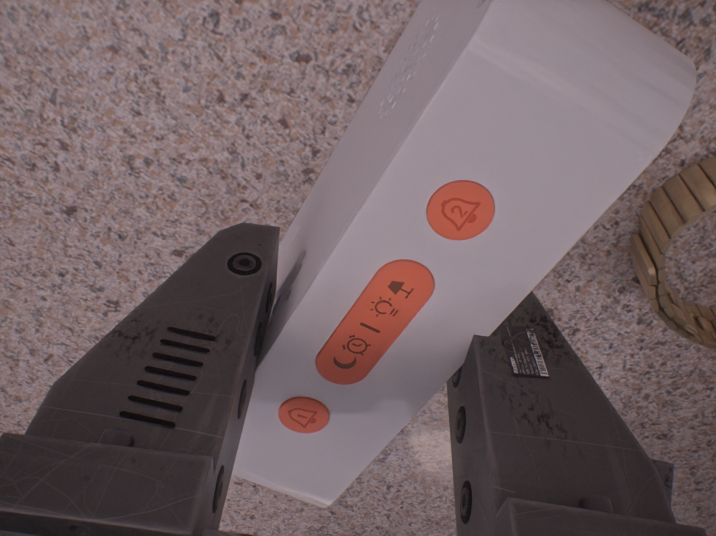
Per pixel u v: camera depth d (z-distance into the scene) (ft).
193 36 0.581
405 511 1.007
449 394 0.487
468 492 0.390
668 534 0.317
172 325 0.407
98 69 0.604
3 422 0.928
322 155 0.645
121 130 0.641
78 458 0.304
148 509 0.288
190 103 0.620
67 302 0.782
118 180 0.675
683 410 0.838
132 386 0.366
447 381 0.501
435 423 0.879
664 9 0.546
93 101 0.624
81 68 0.605
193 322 0.411
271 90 0.608
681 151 0.622
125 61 0.598
